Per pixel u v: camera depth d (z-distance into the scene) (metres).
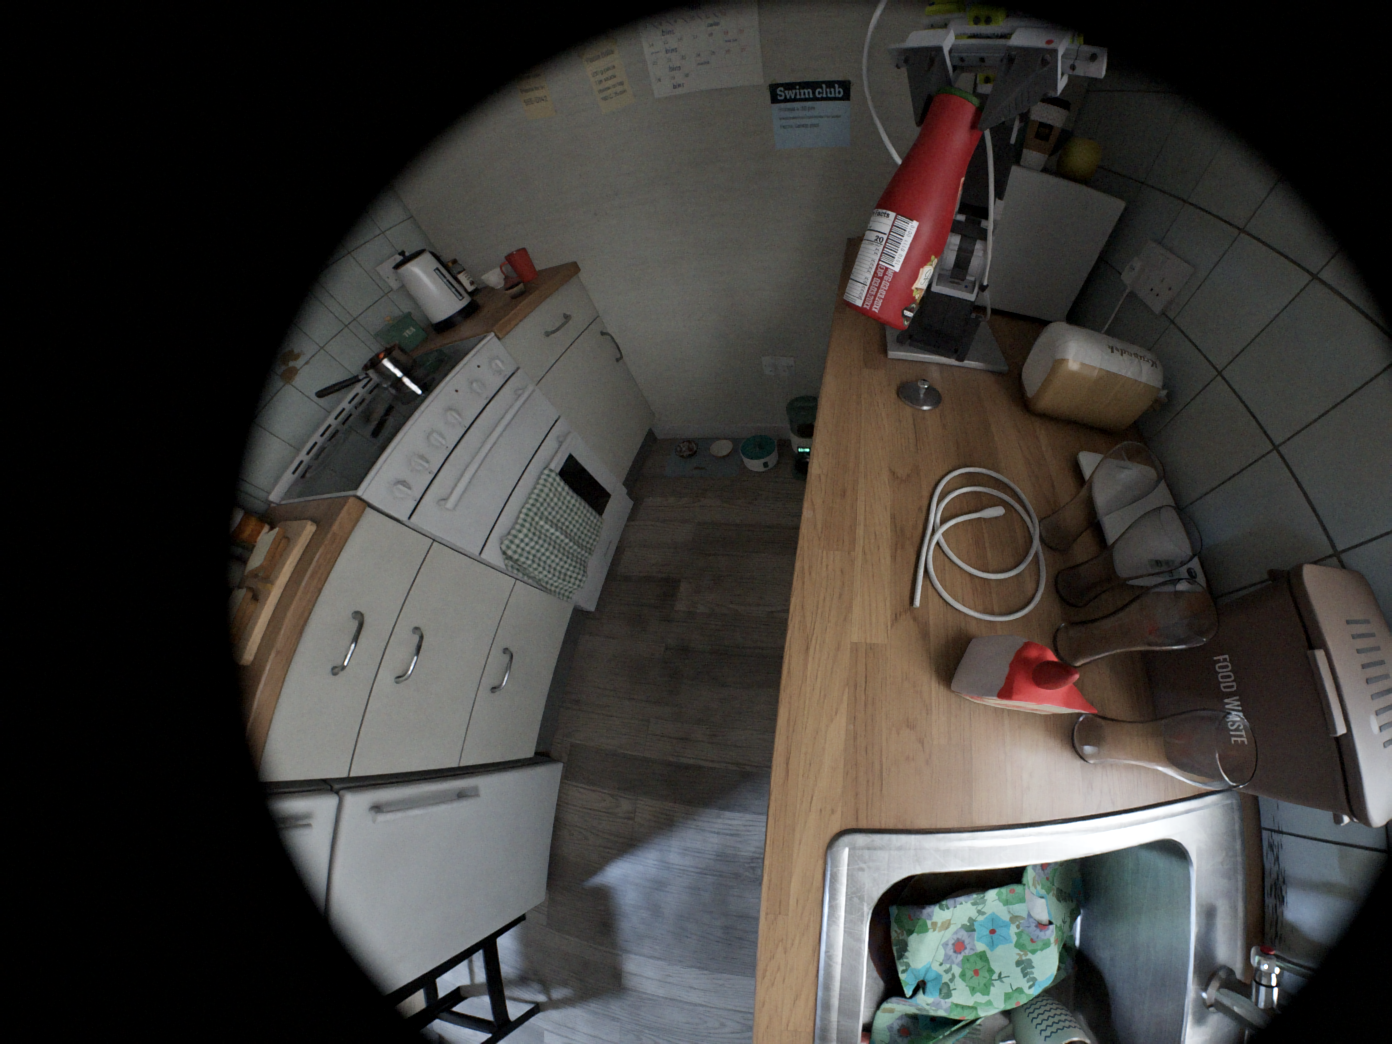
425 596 0.538
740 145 0.525
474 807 0.593
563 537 0.898
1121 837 0.224
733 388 1.316
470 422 0.586
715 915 0.825
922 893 0.323
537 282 0.687
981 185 0.293
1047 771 0.252
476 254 0.639
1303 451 0.207
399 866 0.375
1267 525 0.255
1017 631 0.302
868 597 0.311
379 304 0.484
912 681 0.281
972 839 0.227
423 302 0.513
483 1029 0.453
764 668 1.155
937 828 0.234
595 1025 0.618
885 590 0.315
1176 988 0.169
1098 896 0.300
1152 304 0.367
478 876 0.555
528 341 0.700
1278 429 0.231
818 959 0.191
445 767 0.558
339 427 0.455
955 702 0.275
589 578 1.114
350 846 0.295
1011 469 0.386
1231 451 0.293
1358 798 0.087
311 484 0.377
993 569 0.328
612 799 0.946
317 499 0.364
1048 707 0.226
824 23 0.290
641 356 1.137
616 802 0.943
